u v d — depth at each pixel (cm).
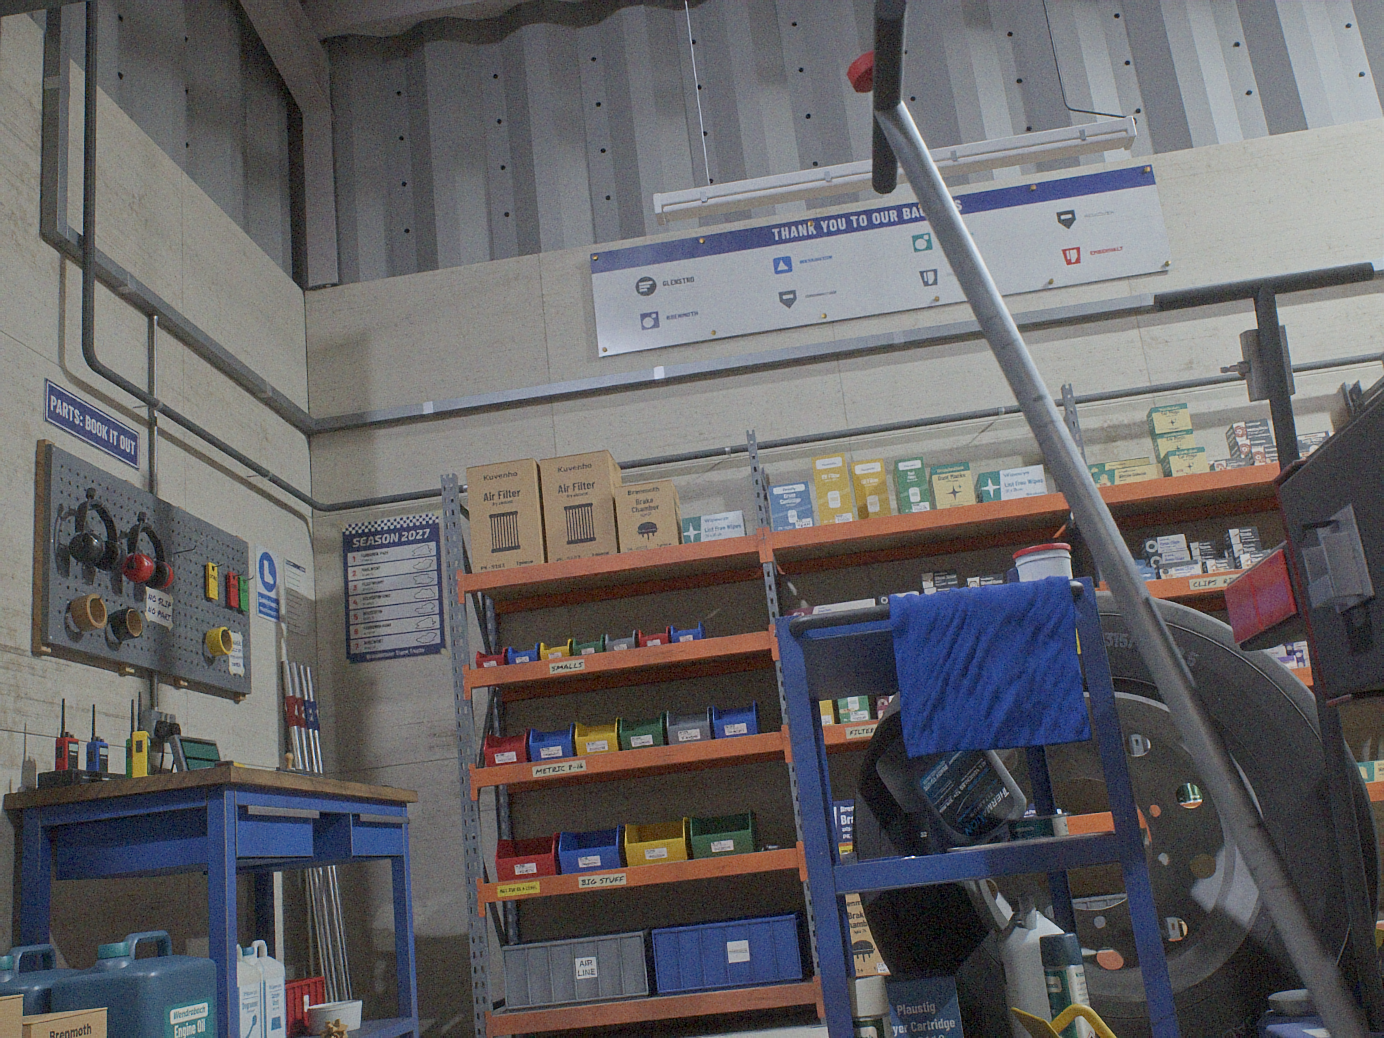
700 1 601.9
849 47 578.2
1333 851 248.0
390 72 615.1
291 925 477.9
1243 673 258.2
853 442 529.4
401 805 446.2
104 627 373.8
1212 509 500.1
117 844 328.5
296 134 613.2
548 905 499.4
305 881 495.1
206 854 325.0
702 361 540.8
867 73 122.9
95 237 408.2
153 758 399.2
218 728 443.3
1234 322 522.0
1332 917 245.3
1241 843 102.7
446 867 507.8
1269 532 499.8
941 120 568.6
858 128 568.0
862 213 552.2
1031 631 178.7
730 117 580.0
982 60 572.1
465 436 551.6
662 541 482.4
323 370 567.6
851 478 525.8
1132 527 502.5
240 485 486.6
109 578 380.0
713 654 464.5
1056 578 181.2
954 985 229.2
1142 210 536.7
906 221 548.7
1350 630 135.4
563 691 514.5
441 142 592.5
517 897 452.3
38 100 386.7
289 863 398.8
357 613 537.6
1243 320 521.7
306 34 588.9
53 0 369.4
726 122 581.2
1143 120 561.3
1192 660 259.8
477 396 549.6
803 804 183.5
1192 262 530.3
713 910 491.3
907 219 548.9
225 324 493.5
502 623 529.2
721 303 549.9
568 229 575.1
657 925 492.5
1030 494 467.8
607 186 585.9
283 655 503.6
